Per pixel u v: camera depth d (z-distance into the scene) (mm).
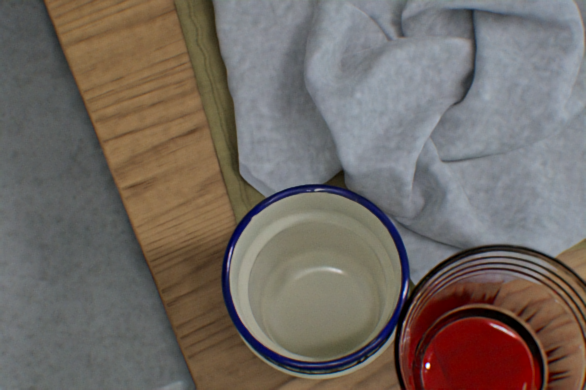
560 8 786
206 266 805
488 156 806
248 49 816
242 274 719
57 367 938
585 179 804
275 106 812
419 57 799
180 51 830
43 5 988
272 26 819
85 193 960
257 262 737
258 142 810
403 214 797
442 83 804
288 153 811
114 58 830
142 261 951
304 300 793
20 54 980
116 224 955
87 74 829
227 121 820
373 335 712
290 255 784
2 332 944
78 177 962
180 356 938
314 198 701
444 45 800
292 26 820
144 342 939
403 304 679
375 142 787
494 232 780
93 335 941
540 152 805
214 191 814
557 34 795
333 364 675
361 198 690
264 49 818
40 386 936
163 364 936
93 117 824
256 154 809
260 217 698
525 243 774
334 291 793
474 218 775
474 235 773
